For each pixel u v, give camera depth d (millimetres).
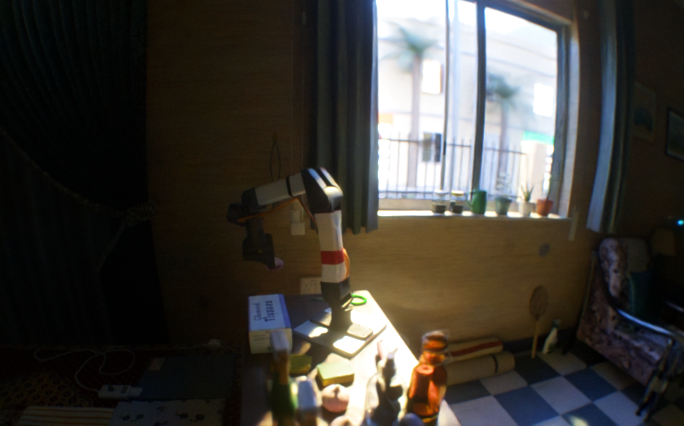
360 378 799
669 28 1540
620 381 1717
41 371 1160
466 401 1727
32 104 997
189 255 1547
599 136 1741
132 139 1188
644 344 1466
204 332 1692
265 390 748
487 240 1821
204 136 1384
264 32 1274
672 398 1447
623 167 1624
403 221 1690
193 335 1686
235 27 1243
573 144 1745
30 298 1372
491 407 1663
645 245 1762
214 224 1523
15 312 1366
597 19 1461
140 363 1322
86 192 1214
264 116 1405
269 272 1650
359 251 1700
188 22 1192
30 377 1106
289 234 1606
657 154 1895
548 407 1607
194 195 1462
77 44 960
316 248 1654
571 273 2048
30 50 906
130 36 997
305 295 1263
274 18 1259
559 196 1931
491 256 1862
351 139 1396
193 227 1508
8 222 1215
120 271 1381
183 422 885
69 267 1366
